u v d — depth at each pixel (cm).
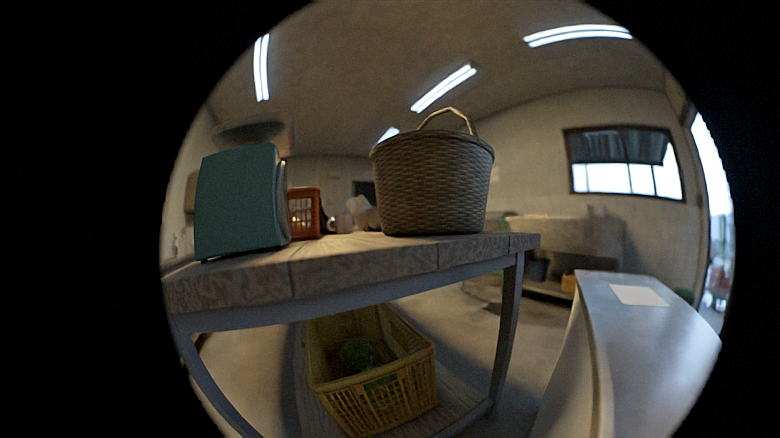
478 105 207.9
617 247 99.3
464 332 132.3
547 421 25.4
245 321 10.2
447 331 134.4
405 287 24.5
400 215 33.7
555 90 136.5
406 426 40.3
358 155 372.9
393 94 171.0
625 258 129.4
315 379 31.4
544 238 151.3
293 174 281.9
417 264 21.2
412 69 125.7
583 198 160.7
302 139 219.2
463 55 104.9
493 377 52.3
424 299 197.8
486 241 29.2
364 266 17.1
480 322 146.4
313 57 57.4
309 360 33.1
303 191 38.3
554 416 22.3
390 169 31.4
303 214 72.1
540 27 42.0
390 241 25.2
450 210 33.0
